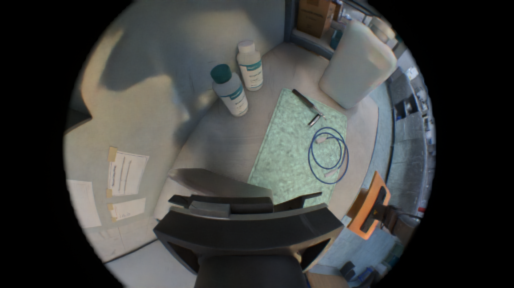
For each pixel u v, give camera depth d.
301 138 0.237
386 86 0.804
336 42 0.179
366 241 0.539
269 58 0.293
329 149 0.221
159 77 0.114
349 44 0.069
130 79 0.066
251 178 0.241
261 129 0.258
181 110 0.208
